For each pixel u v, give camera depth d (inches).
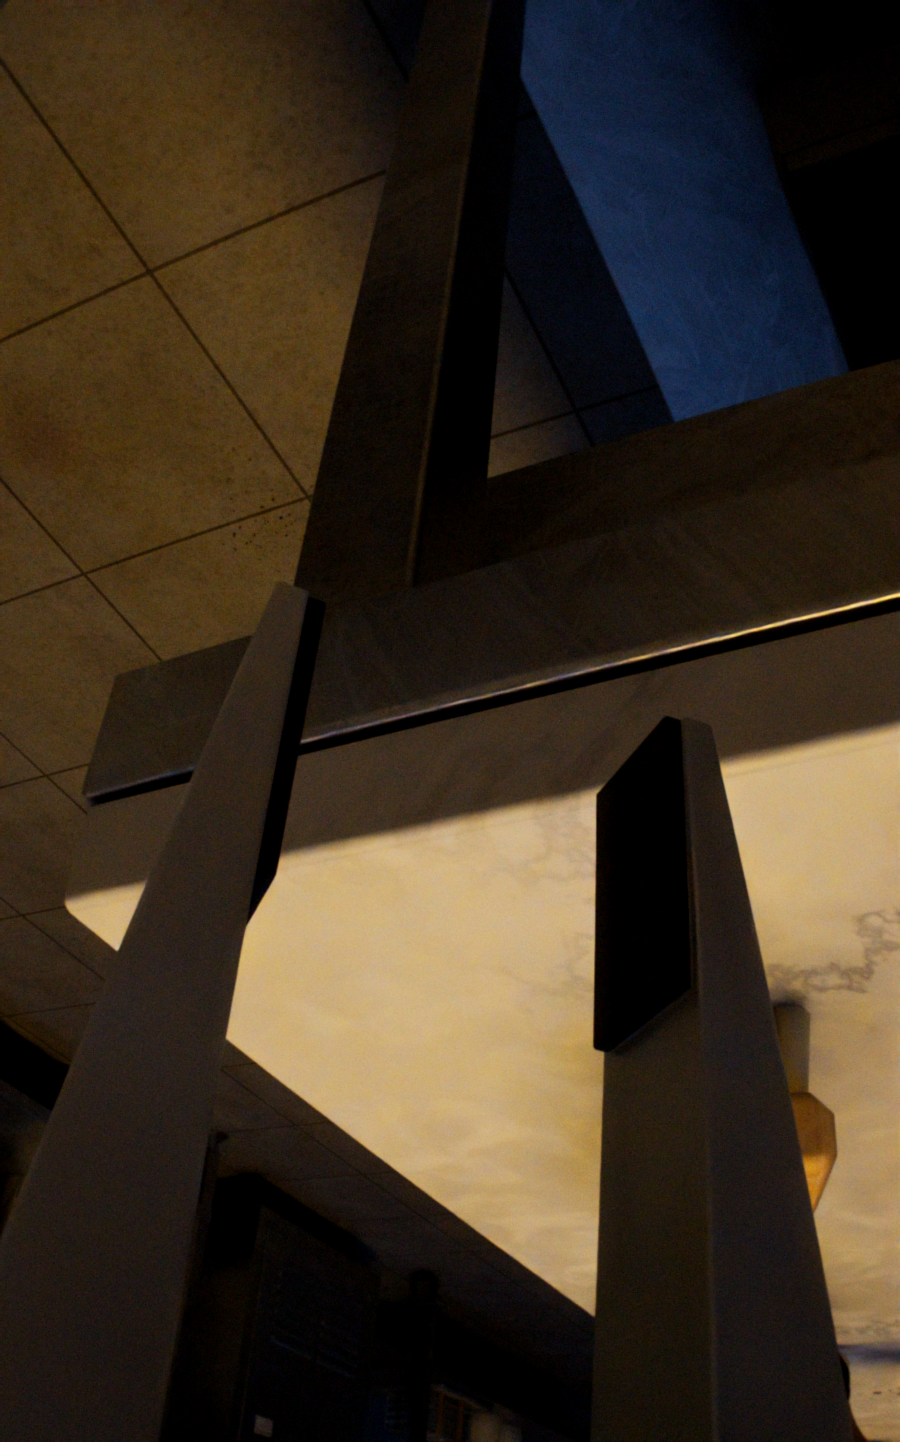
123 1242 3.34
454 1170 15.48
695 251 35.20
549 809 9.58
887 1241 16.75
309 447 51.88
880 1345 21.37
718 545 10.21
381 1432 177.57
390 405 15.51
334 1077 13.57
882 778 8.93
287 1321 111.77
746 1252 4.03
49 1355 3.10
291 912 10.97
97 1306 3.22
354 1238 131.98
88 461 53.22
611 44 30.71
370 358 16.43
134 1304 3.26
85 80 40.03
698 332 37.29
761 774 9.00
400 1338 166.35
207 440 51.95
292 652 4.80
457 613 11.09
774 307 36.35
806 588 9.53
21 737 68.58
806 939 10.68
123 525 55.97
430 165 19.42
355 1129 14.68
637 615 10.14
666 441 17.45
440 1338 164.60
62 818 74.35
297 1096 103.08
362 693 11.01
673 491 16.77
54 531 56.52
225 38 38.71
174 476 53.57
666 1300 4.13
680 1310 4.03
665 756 5.28
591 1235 17.12
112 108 40.81
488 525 18.03
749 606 9.68
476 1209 16.58
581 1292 19.40
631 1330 4.27
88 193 43.41
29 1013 95.59
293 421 50.90
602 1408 4.27
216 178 42.74
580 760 9.61
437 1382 137.42
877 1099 13.10
